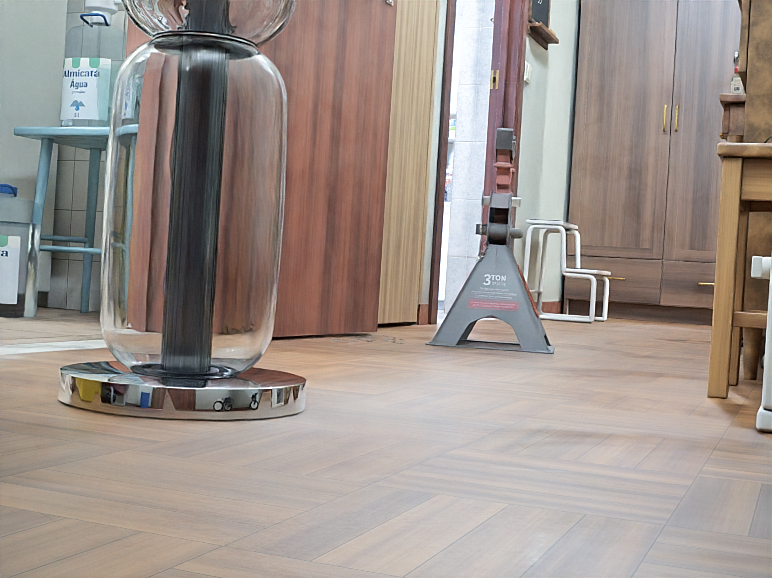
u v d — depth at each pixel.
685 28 5.357
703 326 5.181
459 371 1.993
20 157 3.065
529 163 4.886
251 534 0.707
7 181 3.022
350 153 2.761
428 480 0.930
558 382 1.894
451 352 2.462
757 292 2.155
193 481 0.864
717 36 5.302
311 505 0.805
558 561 0.686
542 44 4.931
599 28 5.521
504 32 4.608
